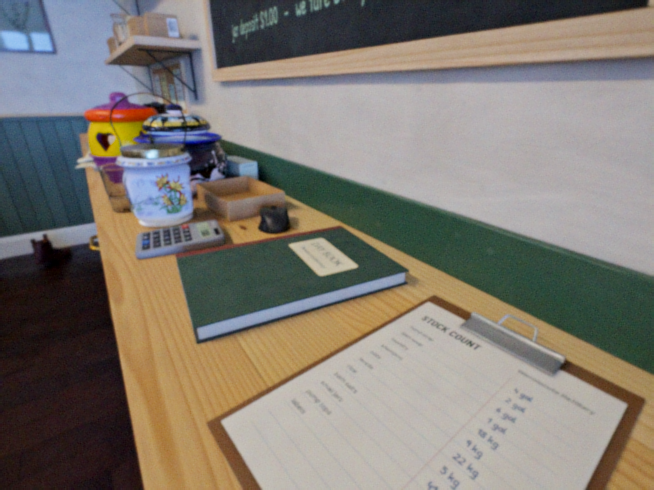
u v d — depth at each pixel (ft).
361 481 0.790
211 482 0.802
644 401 1.016
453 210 1.672
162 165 2.107
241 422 0.928
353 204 2.236
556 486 0.784
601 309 1.194
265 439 0.883
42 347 5.625
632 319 1.126
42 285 7.408
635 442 0.904
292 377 1.085
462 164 1.574
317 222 2.414
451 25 1.421
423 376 1.085
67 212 9.027
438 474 0.806
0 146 7.879
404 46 1.599
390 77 1.808
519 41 1.196
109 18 8.199
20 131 7.981
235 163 3.135
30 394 4.755
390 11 1.659
